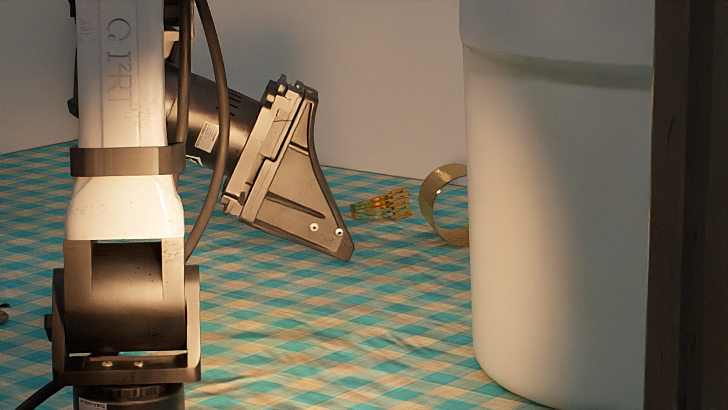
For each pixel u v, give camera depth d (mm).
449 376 1293
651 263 732
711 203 711
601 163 1147
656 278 732
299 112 1278
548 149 1167
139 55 1029
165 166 1033
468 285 1536
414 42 1938
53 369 1030
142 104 1031
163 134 1037
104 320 1033
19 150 2135
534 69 1162
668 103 715
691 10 705
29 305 1480
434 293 1511
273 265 1605
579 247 1168
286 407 1229
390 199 1771
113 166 1027
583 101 1144
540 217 1182
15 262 1619
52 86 2163
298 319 1437
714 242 713
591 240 1162
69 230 1032
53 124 2172
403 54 1949
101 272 1035
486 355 1261
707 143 718
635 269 1155
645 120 1130
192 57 2133
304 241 1311
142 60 1029
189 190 1915
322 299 1494
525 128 1177
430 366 1316
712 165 708
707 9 708
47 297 1504
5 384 1280
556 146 1162
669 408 738
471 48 1204
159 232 1034
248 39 2077
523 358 1218
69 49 2177
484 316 1256
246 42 2079
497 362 1245
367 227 1746
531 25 1146
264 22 2058
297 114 1278
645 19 1107
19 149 2135
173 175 1088
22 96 2128
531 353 1211
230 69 2101
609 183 1148
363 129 1999
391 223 1762
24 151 2133
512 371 1230
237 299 1496
